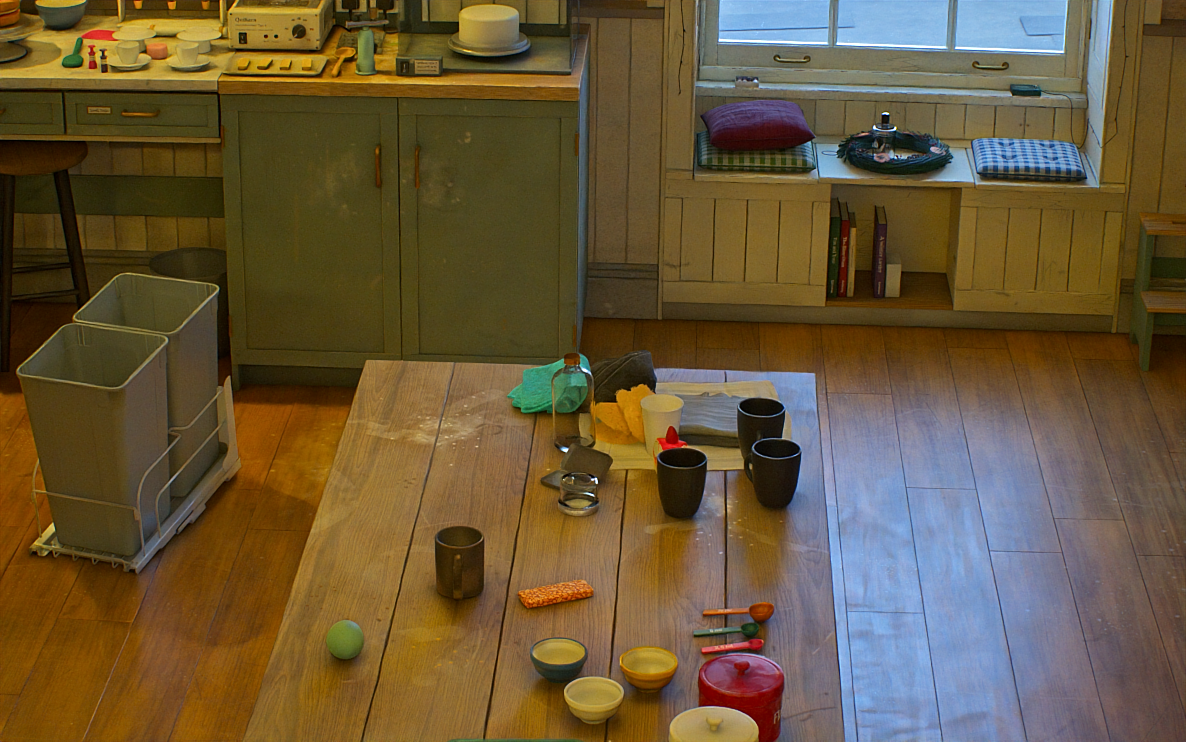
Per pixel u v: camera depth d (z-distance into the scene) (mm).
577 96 6548
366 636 4069
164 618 5759
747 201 7617
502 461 4683
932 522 6249
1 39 6645
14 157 6862
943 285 7538
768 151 7288
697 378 5047
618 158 7296
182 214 7368
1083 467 6547
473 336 6845
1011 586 5938
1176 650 5651
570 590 4191
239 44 6811
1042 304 7371
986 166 7228
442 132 6625
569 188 6660
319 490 6387
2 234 6913
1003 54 7516
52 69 6672
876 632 5732
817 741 3782
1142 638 5703
